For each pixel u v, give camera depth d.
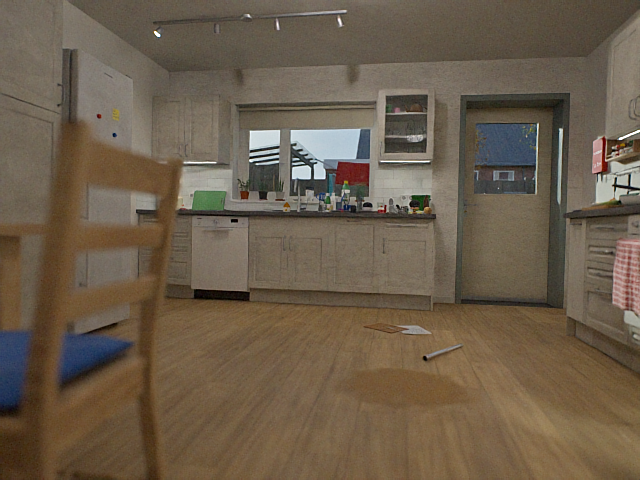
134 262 4.587
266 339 3.009
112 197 3.148
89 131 0.652
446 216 4.688
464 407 1.915
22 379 0.709
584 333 3.131
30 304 2.538
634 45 2.875
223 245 4.473
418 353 2.746
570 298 3.232
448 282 4.696
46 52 2.603
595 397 2.059
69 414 0.725
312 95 4.898
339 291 4.300
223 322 3.509
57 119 2.703
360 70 4.808
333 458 1.465
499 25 3.818
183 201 5.167
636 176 3.464
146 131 4.744
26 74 2.467
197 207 5.057
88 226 0.706
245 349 2.750
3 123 2.330
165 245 0.980
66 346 0.875
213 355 2.605
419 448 1.544
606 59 4.010
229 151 5.049
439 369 2.435
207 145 4.737
